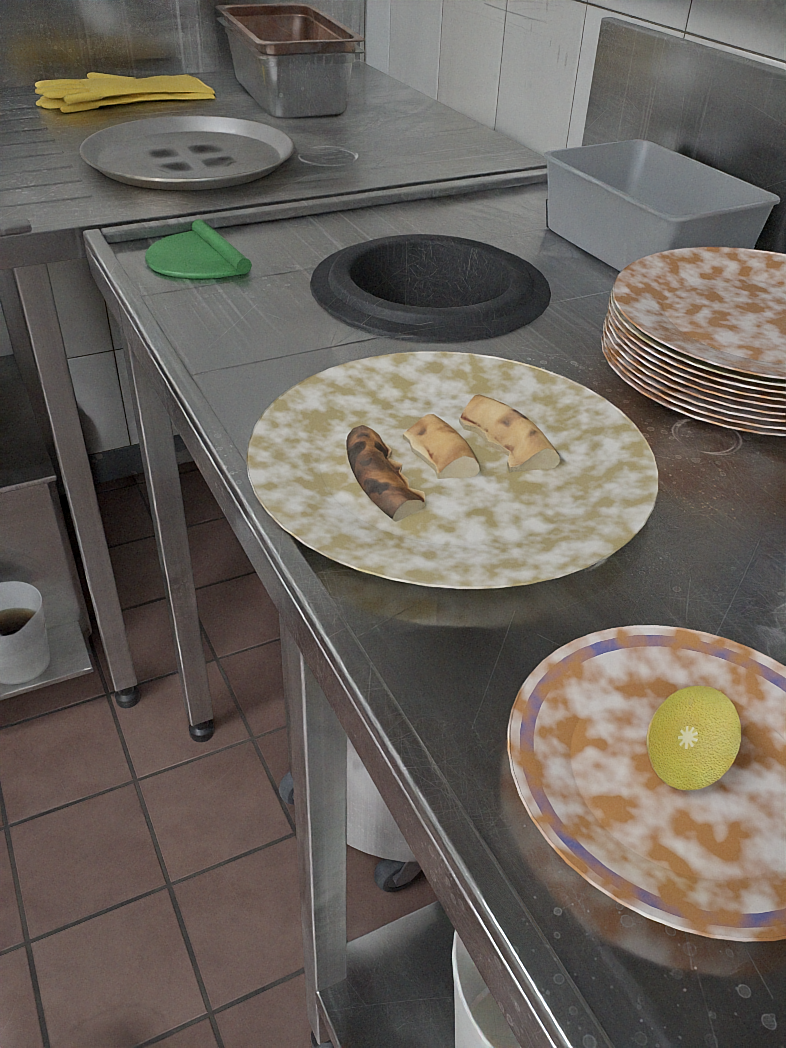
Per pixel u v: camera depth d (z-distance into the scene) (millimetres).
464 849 444
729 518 681
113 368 1998
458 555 623
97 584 1439
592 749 503
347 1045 1016
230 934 1314
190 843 1426
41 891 1356
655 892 431
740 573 633
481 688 543
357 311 922
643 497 672
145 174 1237
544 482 699
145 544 1985
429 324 901
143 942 1301
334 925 983
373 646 567
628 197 969
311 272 1008
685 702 488
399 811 501
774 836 464
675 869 447
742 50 1029
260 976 1269
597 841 453
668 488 709
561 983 395
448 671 553
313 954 1007
